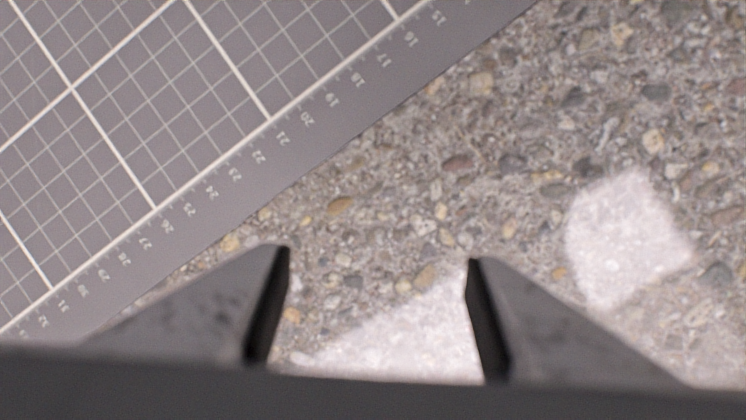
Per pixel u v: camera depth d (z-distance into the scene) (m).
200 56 0.200
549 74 0.183
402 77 0.189
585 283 0.187
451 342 0.197
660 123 0.179
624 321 0.186
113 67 0.207
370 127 0.195
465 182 0.191
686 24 0.175
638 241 0.183
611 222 0.184
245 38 0.197
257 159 0.200
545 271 0.189
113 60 0.206
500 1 0.181
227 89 0.200
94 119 0.210
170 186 0.207
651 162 0.180
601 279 0.186
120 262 0.213
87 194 0.213
